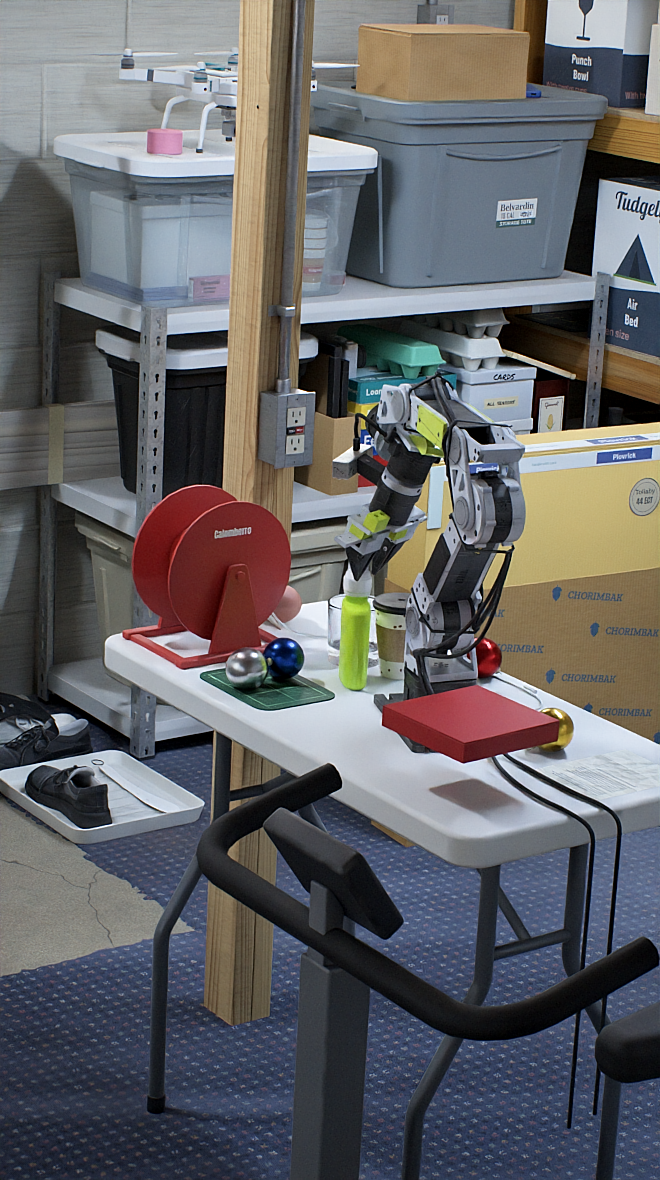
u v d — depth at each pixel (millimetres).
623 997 4373
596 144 5756
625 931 4638
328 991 2111
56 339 5464
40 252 5424
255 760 4075
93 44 5360
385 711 3234
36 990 4288
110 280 5285
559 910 4714
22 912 4597
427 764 3320
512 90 5506
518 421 5755
